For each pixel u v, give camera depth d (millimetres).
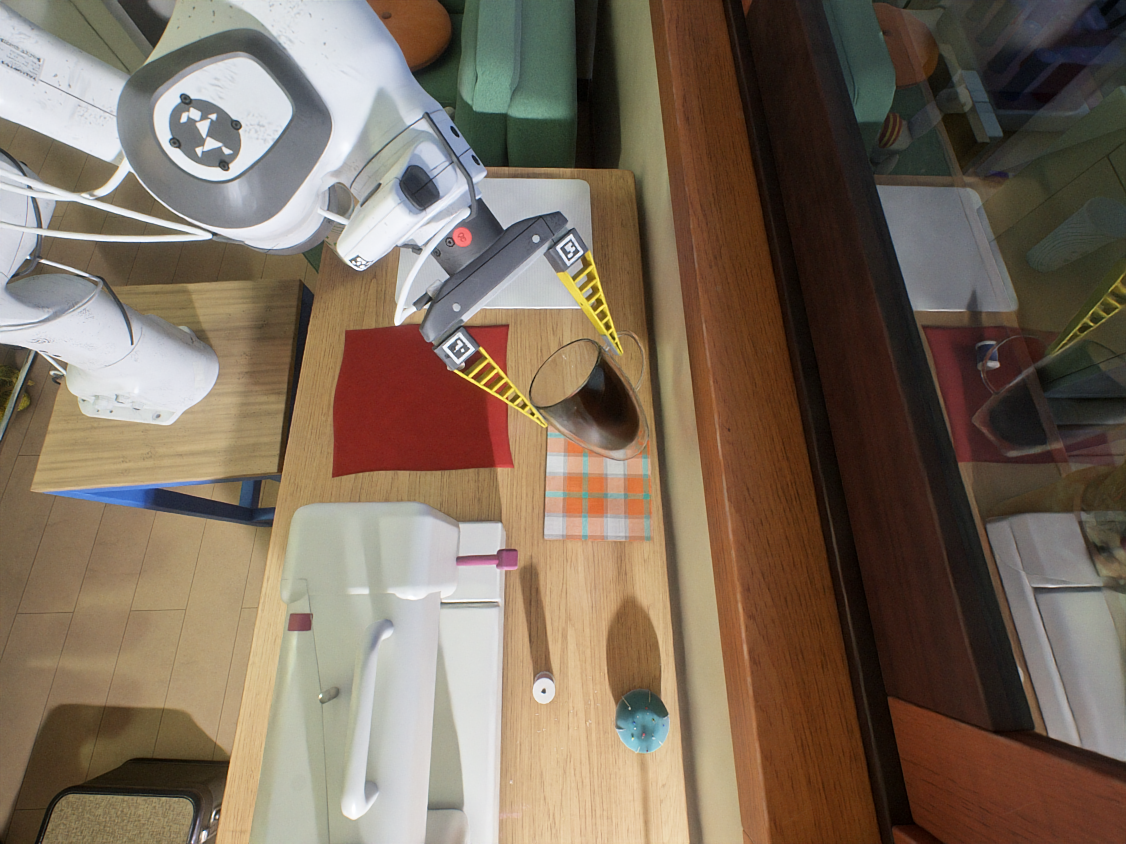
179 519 1339
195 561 1305
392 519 355
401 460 663
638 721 538
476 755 491
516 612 607
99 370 661
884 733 362
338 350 715
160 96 235
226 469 758
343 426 675
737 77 609
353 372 703
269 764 305
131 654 1226
